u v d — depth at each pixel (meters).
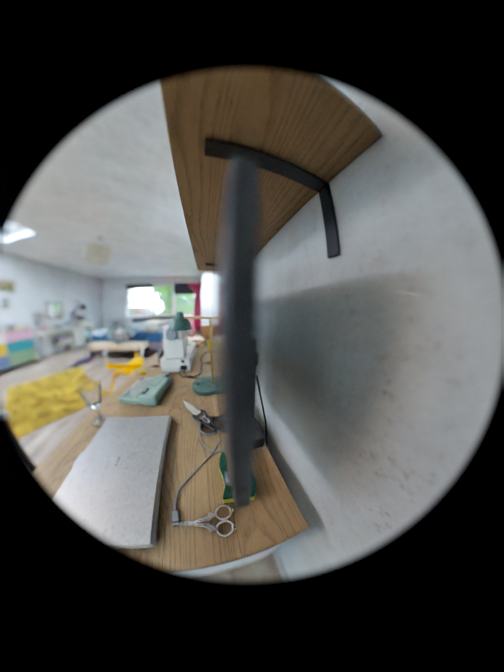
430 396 0.053
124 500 0.093
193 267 3.936
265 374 0.393
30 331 1.126
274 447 0.314
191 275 4.875
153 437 0.249
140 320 4.429
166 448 0.242
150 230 1.718
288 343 0.275
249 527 0.100
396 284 0.085
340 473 0.113
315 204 0.165
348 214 0.118
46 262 1.471
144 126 0.334
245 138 0.080
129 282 4.225
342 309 0.149
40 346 1.481
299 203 0.185
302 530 0.087
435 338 0.055
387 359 0.094
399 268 0.080
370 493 0.067
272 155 0.100
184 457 0.230
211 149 0.088
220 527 0.098
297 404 0.235
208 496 0.150
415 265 0.066
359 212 0.104
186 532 0.082
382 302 0.100
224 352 0.057
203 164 0.112
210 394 0.509
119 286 4.105
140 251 2.382
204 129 0.066
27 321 1.174
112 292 4.002
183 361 0.687
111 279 3.952
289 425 0.254
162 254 2.734
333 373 0.161
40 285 1.440
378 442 0.084
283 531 0.090
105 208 0.973
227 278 0.053
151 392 0.409
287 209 0.205
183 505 0.125
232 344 0.056
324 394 0.173
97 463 0.132
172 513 0.105
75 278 2.539
